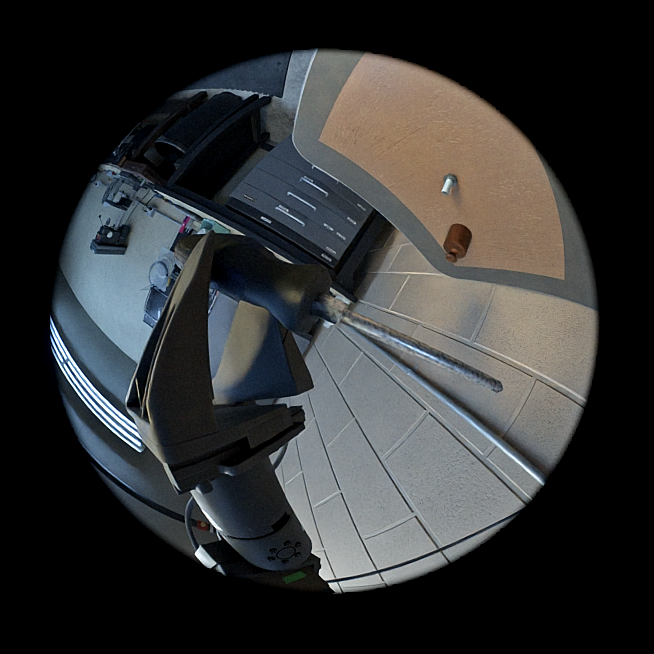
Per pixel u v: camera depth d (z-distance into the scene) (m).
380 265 0.999
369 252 1.261
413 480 0.270
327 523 0.323
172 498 0.420
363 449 0.458
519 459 0.096
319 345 1.186
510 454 0.122
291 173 0.723
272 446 0.055
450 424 0.293
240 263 0.068
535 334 0.188
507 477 0.098
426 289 0.586
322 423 0.710
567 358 0.090
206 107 0.347
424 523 0.157
